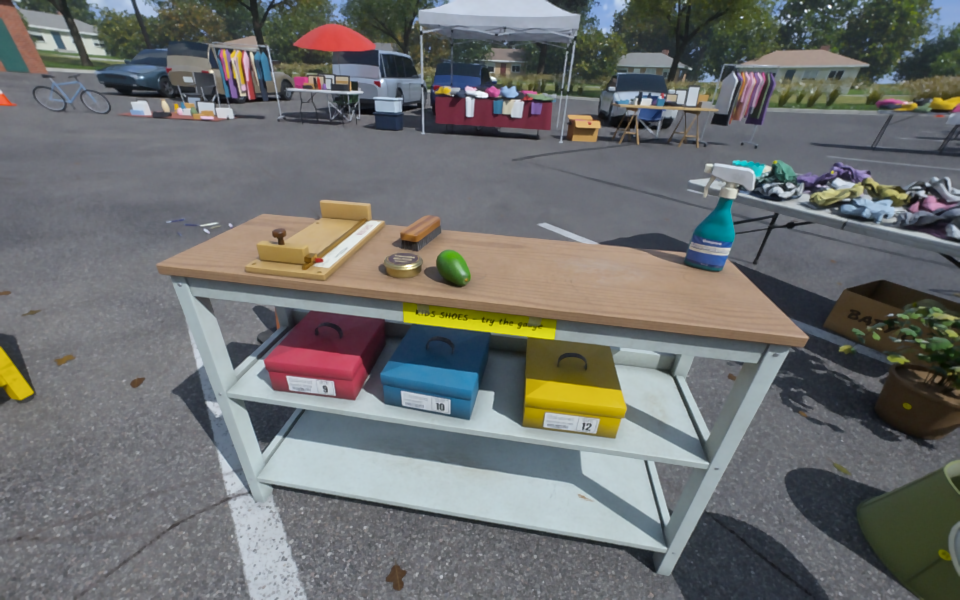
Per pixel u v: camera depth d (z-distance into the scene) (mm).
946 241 1733
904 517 1142
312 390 979
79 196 3771
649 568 1094
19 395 1511
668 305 750
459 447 1276
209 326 914
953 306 2072
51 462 1315
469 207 4011
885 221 1977
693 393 1724
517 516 1082
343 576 1044
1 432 1416
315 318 1120
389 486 1145
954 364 1487
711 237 865
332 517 1180
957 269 3077
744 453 1452
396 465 1207
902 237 1829
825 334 2192
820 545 1179
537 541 1143
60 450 1355
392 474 1179
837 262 3126
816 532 1212
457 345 1037
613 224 3733
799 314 2375
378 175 5089
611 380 940
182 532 1129
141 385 1628
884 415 1625
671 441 911
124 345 1852
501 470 1208
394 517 1188
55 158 5045
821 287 2716
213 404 1552
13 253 2646
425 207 3950
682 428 947
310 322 1101
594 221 3787
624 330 739
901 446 1525
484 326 779
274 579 1033
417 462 1220
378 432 1315
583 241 3302
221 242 926
